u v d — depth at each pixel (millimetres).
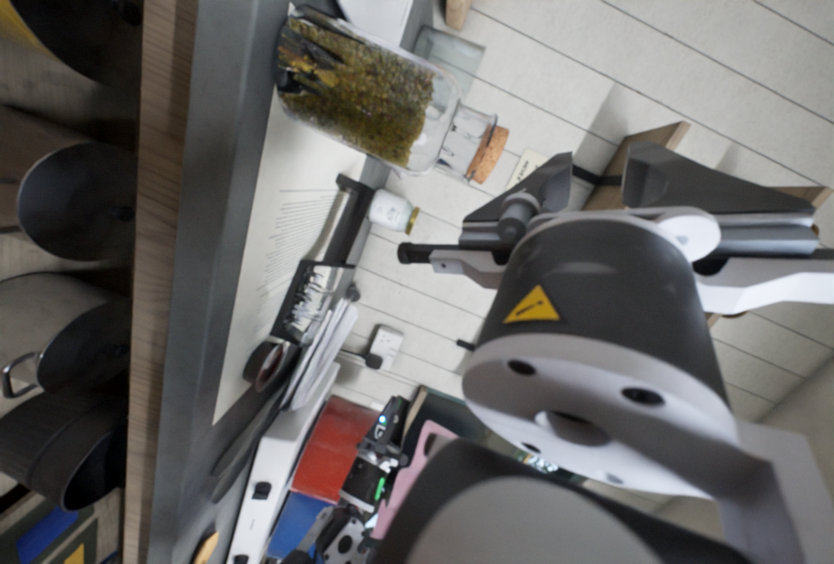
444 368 983
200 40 172
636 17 629
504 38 655
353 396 1045
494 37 655
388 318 925
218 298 242
